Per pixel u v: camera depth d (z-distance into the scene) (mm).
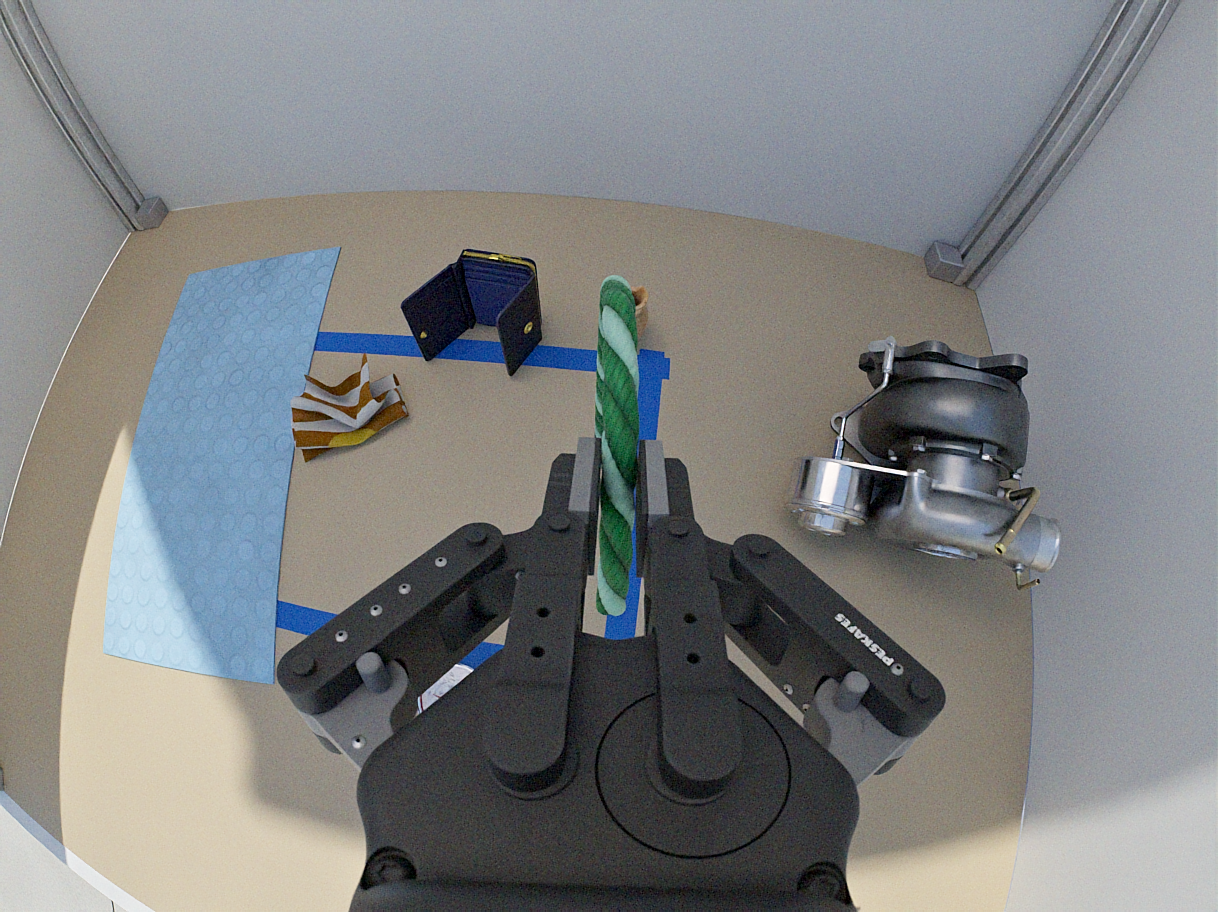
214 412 502
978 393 358
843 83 434
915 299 601
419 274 580
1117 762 276
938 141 466
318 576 449
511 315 460
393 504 478
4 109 277
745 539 123
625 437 152
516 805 71
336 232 606
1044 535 325
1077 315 420
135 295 570
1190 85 194
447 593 107
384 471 490
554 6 398
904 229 599
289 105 493
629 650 97
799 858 63
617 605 180
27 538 427
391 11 395
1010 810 373
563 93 495
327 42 420
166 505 459
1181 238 261
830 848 64
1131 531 332
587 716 85
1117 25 236
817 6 362
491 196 631
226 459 483
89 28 299
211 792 357
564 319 561
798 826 67
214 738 379
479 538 118
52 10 243
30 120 334
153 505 458
